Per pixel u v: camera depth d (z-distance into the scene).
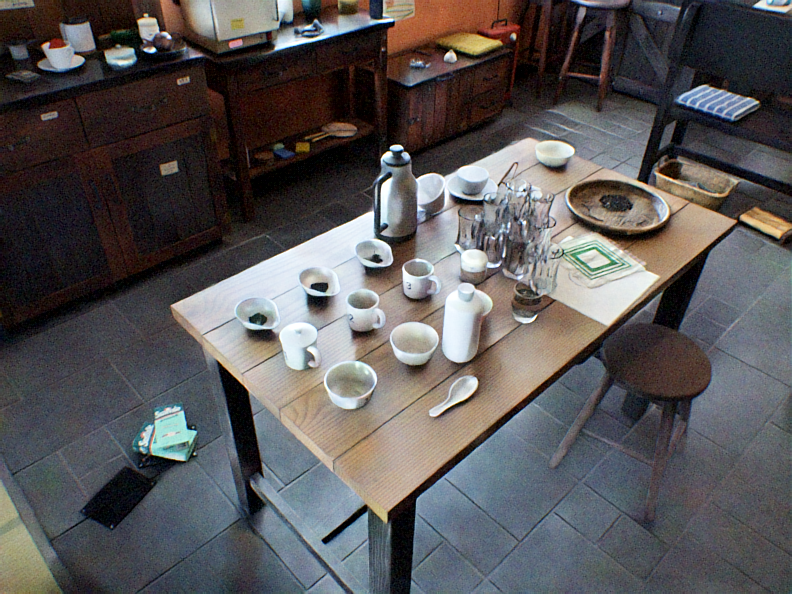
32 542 1.765
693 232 1.669
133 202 2.467
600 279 1.496
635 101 4.371
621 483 1.954
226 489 1.913
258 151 3.231
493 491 1.924
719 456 2.040
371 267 1.522
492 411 1.177
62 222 2.308
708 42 2.885
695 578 1.722
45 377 2.258
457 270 1.519
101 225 2.411
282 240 2.962
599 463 2.015
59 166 2.201
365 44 3.067
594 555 1.768
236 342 1.310
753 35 2.742
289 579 1.700
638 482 1.958
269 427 2.100
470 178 1.821
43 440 2.043
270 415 2.140
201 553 1.753
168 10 2.706
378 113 3.362
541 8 4.320
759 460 2.031
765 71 2.767
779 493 1.936
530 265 1.539
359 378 1.207
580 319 1.386
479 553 1.767
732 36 2.803
